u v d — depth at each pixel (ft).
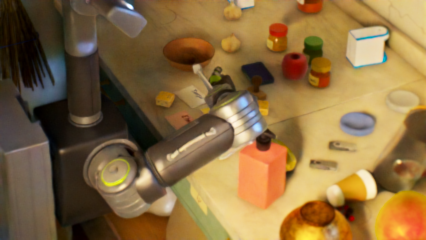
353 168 7.800
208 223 7.914
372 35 8.900
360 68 8.991
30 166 6.136
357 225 7.255
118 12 5.966
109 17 5.955
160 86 8.752
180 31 9.534
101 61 9.158
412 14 8.966
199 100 8.559
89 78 6.369
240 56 9.161
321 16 9.769
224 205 7.435
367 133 8.146
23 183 6.174
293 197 7.511
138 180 6.214
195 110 8.449
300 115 8.397
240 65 9.034
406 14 9.047
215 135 6.298
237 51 9.233
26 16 9.826
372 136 8.145
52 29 10.371
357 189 7.337
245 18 9.739
